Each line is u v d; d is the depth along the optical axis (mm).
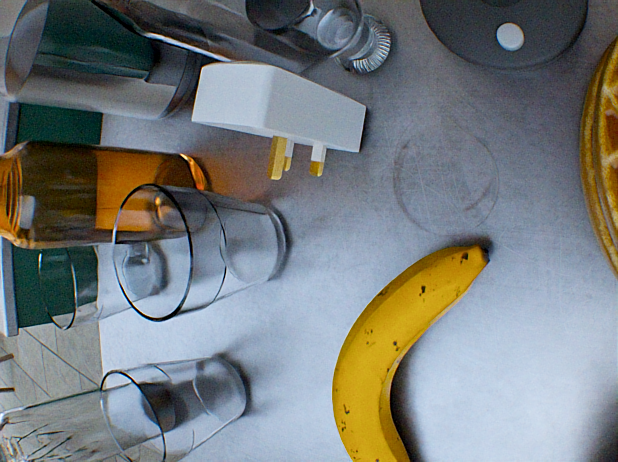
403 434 257
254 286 316
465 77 229
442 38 223
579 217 199
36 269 481
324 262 284
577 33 182
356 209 270
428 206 246
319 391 290
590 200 182
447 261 216
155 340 384
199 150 342
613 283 189
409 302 218
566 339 204
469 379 234
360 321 235
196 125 343
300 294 295
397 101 253
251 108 185
